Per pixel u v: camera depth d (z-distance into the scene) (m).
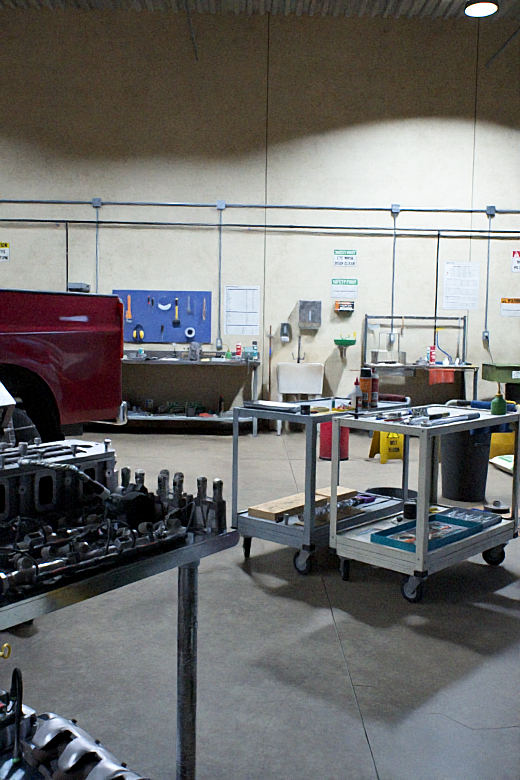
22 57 9.290
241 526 4.195
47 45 9.284
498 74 9.397
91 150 9.388
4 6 9.232
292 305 9.572
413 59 9.367
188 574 1.512
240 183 9.447
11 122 9.347
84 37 9.284
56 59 9.299
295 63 9.348
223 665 2.918
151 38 9.298
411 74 9.380
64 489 1.560
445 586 3.862
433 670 2.907
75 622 3.313
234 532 1.527
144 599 3.605
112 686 2.733
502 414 4.126
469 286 9.586
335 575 4.003
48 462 1.423
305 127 9.408
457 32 9.350
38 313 4.934
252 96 9.370
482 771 2.246
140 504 1.500
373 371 4.350
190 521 1.430
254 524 4.131
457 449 5.752
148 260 9.501
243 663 2.939
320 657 3.004
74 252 9.479
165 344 9.584
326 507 4.158
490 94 9.414
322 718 2.535
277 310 9.574
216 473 6.717
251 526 4.146
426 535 3.501
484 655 3.049
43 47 9.285
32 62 9.297
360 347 9.626
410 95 9.399
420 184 9.483
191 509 1.577
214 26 9.299
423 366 8.984
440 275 9.573
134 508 1.490
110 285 9.517
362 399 4.288
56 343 5.034
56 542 1.367
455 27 9.346
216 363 8.843
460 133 9.444
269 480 6.451
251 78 9.353
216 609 3.494
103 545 1.405
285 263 9.531
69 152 9.386
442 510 4.392
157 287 9.528
